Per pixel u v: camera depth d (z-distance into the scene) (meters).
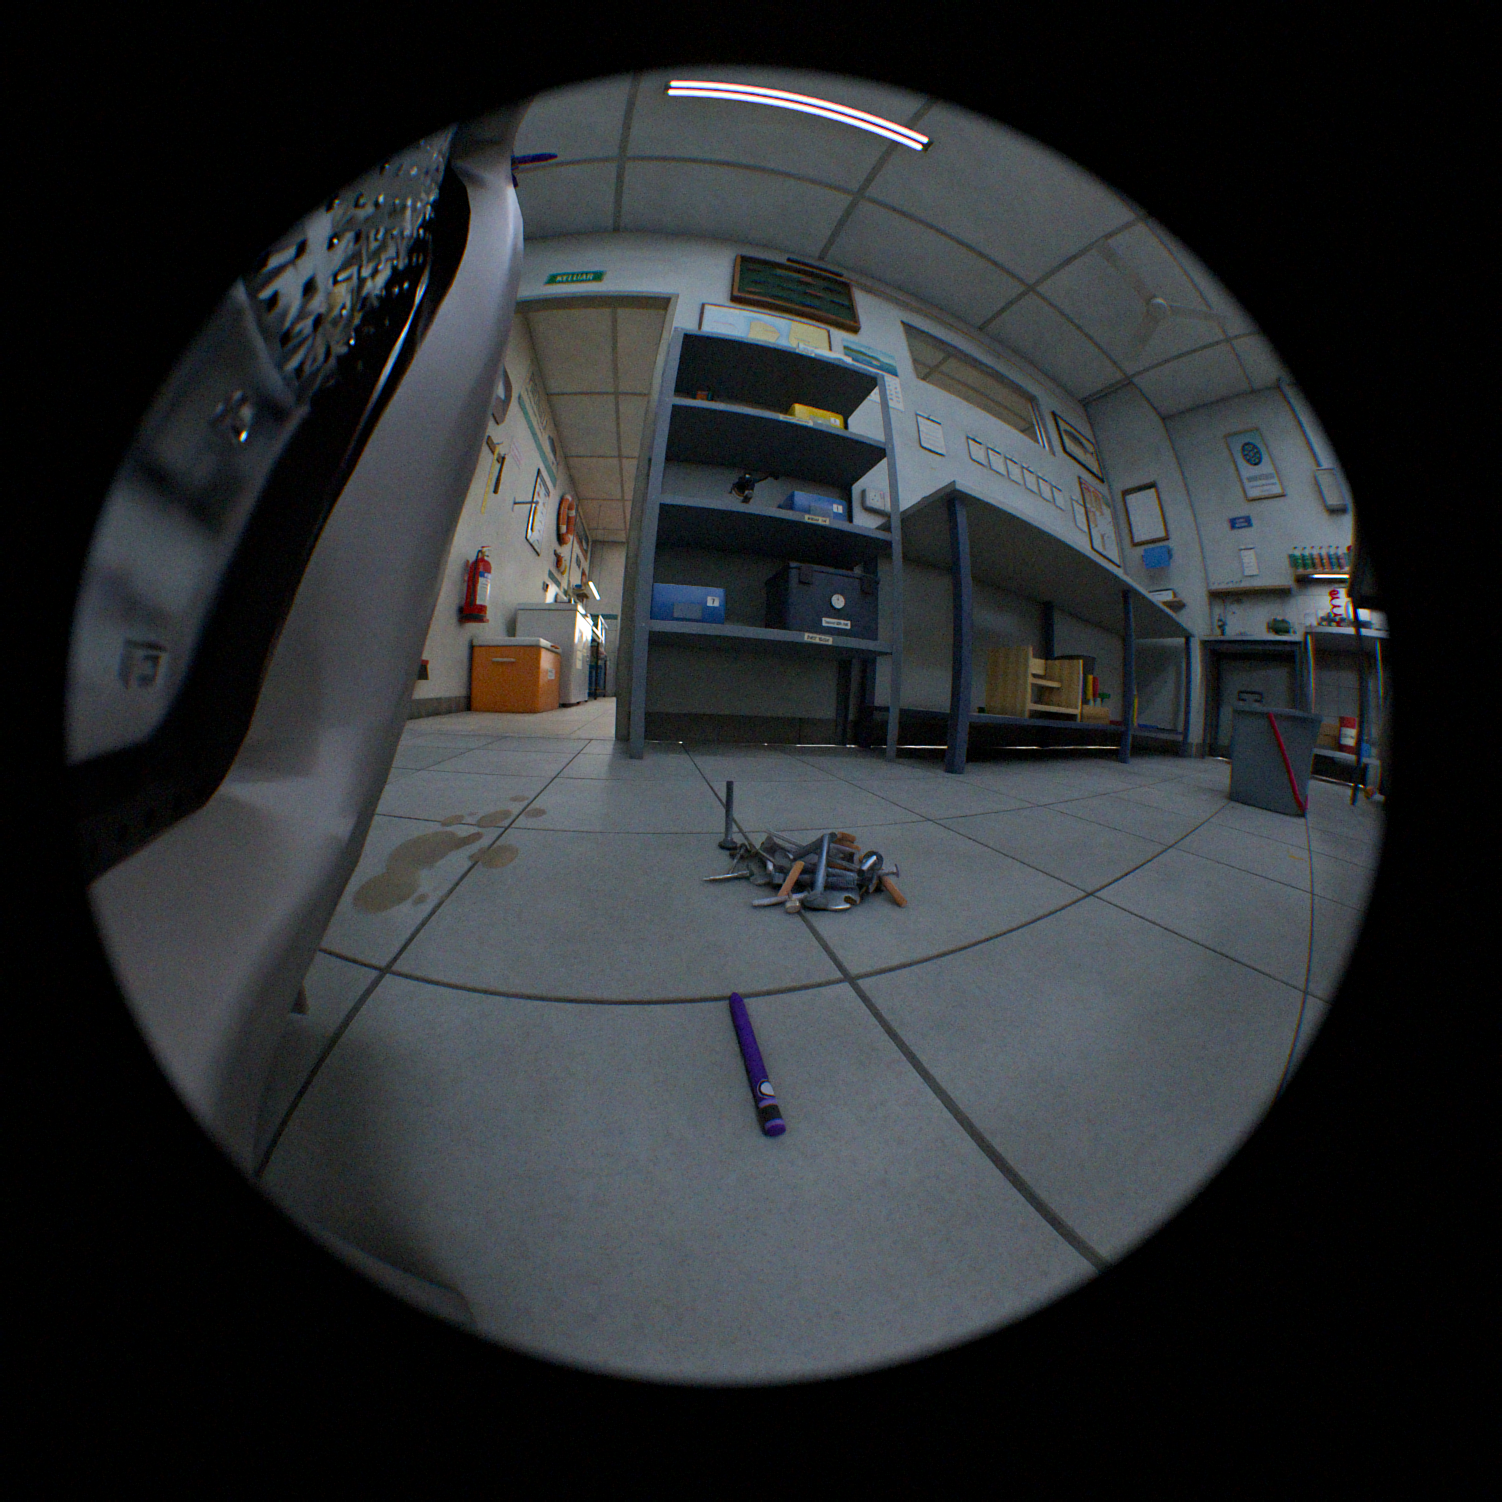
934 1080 0.131
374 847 0.323
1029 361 1.626
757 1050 0.158
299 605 0.056
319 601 0.061
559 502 4.057
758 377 1.148
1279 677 0.865
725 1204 0.075
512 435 2.246
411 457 0.072
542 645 2.414
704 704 1.397
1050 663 1.325
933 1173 0.076
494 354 0.083
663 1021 0.184
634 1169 0.088
